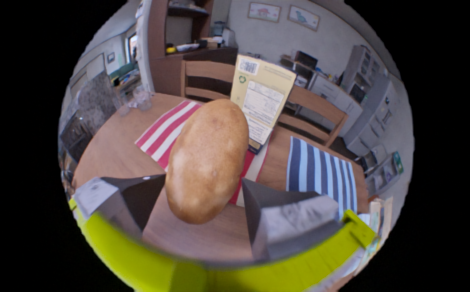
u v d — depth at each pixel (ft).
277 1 1.983
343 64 3.218
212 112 0.256
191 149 0.226
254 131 0.783
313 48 3.624
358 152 4.427
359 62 1.910
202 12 1.647
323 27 2.191
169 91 2.637
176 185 0.236
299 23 2.755
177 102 1.317
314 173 0.897
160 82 2.464
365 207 0.586
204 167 0.221
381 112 1.951
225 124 0.249
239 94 0.665
